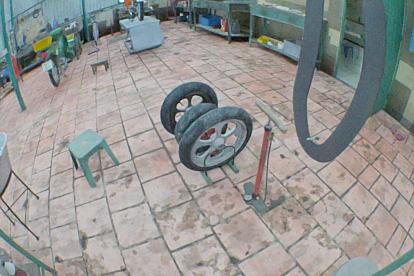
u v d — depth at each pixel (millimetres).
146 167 1498
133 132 1811
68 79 3052
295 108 646
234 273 922
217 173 1459
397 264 386
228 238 1089
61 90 2704
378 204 1141
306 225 1115
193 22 5252
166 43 4076
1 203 1019
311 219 1142
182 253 1014
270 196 1300
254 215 1199
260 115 1981
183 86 1430
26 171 1376
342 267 693
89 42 5559
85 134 1388
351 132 474
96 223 1109
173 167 1502
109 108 2147
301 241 1037
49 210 1117
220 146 1281
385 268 447
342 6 2067
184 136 1138
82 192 1286
